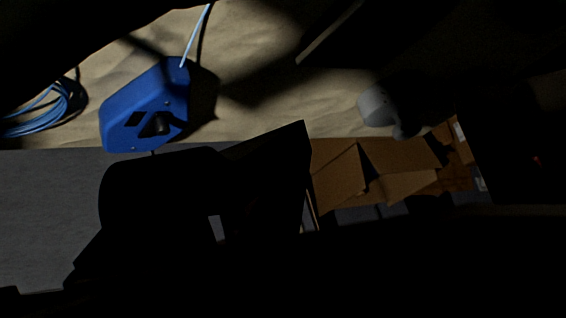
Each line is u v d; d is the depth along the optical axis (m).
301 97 0.547
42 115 0.434
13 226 1.528
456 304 0.056
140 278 0.062
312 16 0.417
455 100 0.159
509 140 0.110
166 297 0.062
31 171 1.617
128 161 0.112
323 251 0.056
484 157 0.137
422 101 0.568
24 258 1.509
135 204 0.105
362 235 0.055
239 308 0.060
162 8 0.099
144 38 0.384
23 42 0.095
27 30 0.091
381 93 0.553
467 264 0.054
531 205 0.053
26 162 1.620
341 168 2.100
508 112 0.106
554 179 0.087
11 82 0.104
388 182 2.384
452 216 0.053
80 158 1.712
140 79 0.423
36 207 1.583
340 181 2.099
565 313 0.095
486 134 0.129
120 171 0.109
